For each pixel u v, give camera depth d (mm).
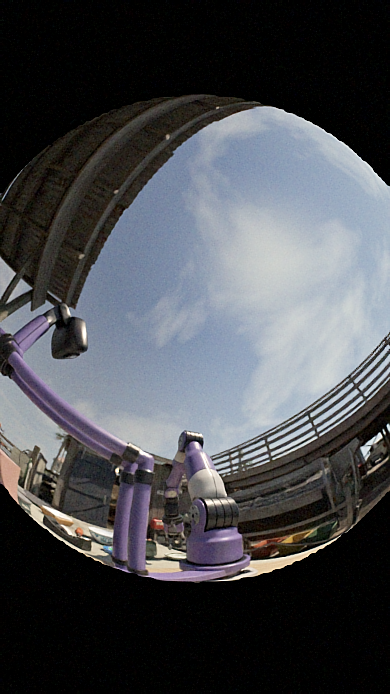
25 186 586
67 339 228
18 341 143
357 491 554
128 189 1080
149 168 979
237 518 166
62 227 937
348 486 660
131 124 413
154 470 3983
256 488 1557
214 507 179
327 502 780
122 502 123
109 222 1244
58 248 1085
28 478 742
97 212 1159
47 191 841
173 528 262
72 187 670
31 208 879
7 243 1008
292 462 3696
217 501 195
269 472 4032
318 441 3322
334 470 1039
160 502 3244
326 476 986
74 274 1354
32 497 209
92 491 2403
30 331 167
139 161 826
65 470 2368
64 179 825
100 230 1247
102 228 1252
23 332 155
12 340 126
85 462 2873
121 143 601
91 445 158
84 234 1275
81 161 689
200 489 225
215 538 127
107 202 1016
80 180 676
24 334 156
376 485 1037
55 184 817
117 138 508
